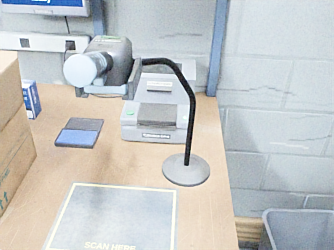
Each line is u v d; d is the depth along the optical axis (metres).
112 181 0.780
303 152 1.297
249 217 1.510
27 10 0.957
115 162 0.840
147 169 0.818
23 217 0.684
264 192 1.433
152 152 0.877
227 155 1.339
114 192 0.747
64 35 1.087
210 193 0.751
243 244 1.635
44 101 1.103
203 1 1.020
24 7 0.953
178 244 0.634
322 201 1.431
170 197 0.736
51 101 1.104
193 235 0.652
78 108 1.068
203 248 0.627
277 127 1.244
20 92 0.737
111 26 1.088
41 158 0.849
